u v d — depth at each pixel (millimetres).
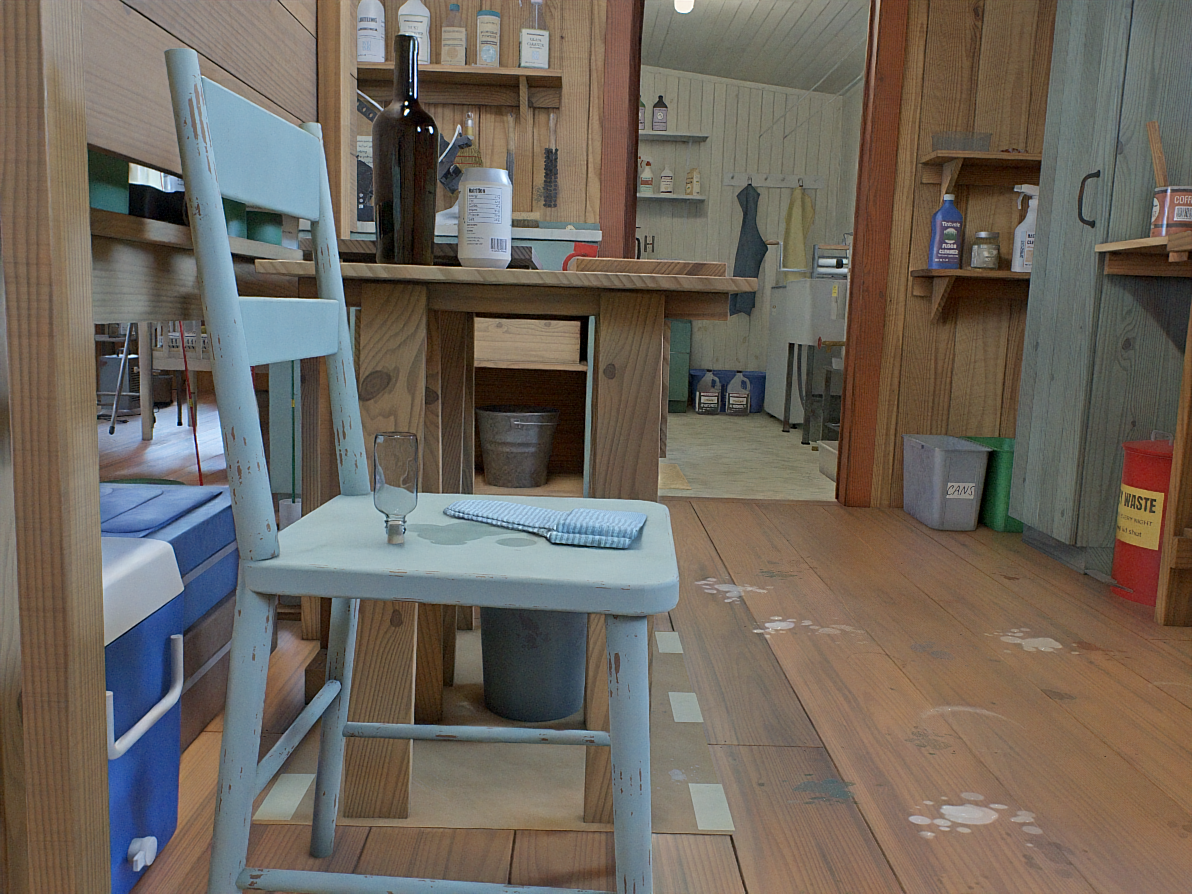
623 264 1275
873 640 2149
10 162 768
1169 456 2438
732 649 2059
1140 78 2595
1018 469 3090
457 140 3176
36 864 846
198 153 811
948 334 3582
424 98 3416
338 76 1656
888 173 3483
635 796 866
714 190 7112
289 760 1496
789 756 1571
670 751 1569
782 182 7093
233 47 1270
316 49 1652
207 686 1594
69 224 802
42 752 833
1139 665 2055
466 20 3406
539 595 837
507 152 3420
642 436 1349
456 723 1644
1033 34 3446
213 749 1525
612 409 1348
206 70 1183
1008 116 3481
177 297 1255
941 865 1275
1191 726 1752
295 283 1763
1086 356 2700
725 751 1580
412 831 1308
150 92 1035
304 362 1946
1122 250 2562
